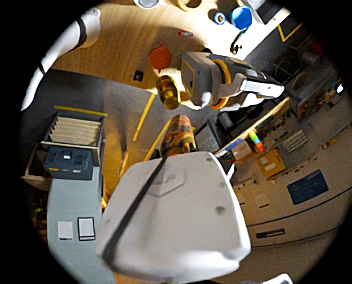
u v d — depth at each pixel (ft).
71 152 2.778
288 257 2.802
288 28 2.130
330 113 2.823
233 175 7.658
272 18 0.682
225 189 0.207
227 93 0.773
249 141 5.818
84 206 3.328
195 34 1.038
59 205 2.575
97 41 0.727
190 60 0.889
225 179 0.238
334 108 2.651
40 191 6.497
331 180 2.762
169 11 0.711
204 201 0.184
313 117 3.689
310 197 3.522
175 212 0.168
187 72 1.038
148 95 4.388
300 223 3.587
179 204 0.183
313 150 3.716
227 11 0.761
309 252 2.160
